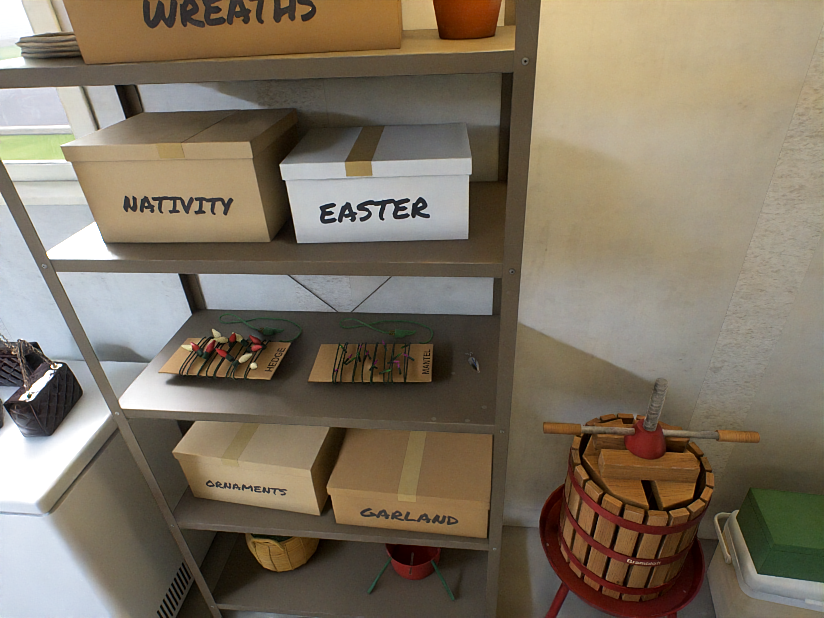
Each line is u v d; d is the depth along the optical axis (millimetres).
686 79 1123
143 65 794
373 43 801
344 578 1760
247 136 953
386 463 1410
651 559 1253
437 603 1676
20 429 1320
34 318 1707
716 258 1340
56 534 1263
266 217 1011
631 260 1368
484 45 792
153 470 1610
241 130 996
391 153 959
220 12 776
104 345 1740
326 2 771
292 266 963
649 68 1119
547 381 1621
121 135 1006
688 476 1224
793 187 1222
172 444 1709
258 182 970
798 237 1286
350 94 1215
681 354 1513
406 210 976
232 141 926
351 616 1656
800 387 1531
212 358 1339
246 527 1446
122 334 1704
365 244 1004
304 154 979
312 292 1531
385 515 1388
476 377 1268
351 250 984
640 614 1335
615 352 1534
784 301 1384
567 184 1276
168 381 1308
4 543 1309
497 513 1291
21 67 821
